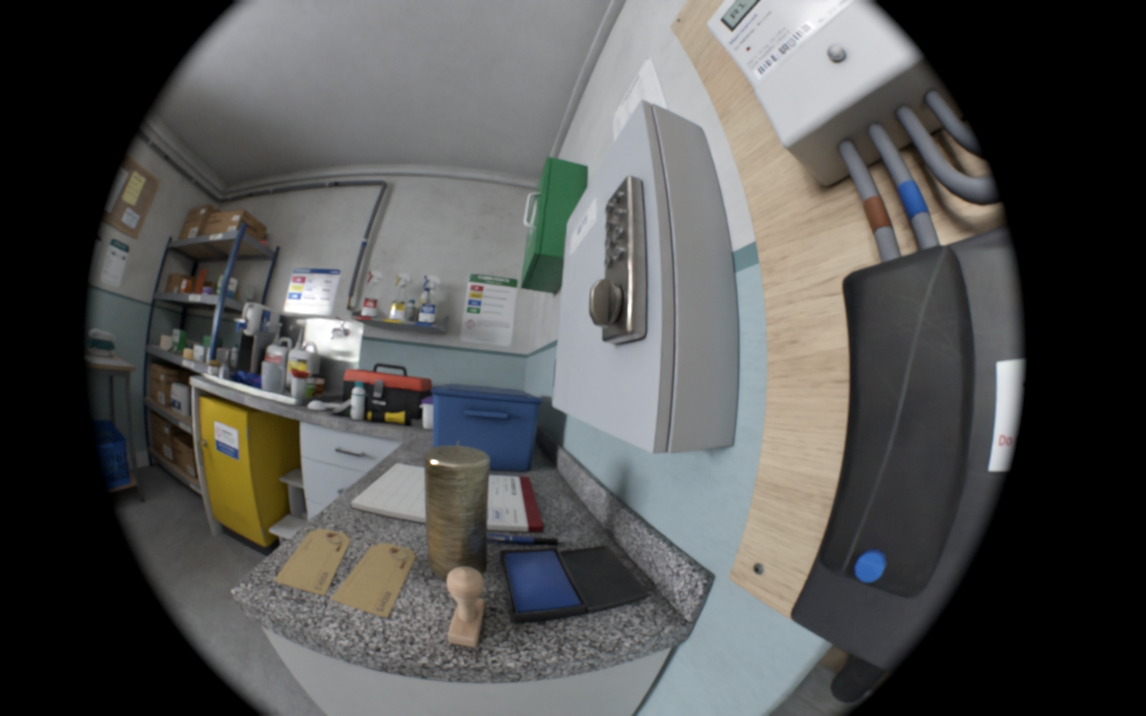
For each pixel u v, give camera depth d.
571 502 0.460
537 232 0.652
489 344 1.506
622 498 0.356
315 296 1.261
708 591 0.159
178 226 0.588
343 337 1.294
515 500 0.427
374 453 0.799
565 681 0.124
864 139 0.051
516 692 0.112
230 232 0.761
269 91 0.496
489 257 1.552
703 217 0.207
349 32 0.424
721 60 0.155
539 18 0.562
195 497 0.534
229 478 0.582
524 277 0.822
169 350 0.587
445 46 0.661
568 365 0.400
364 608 0.131
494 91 0.962
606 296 0.220
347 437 0.778
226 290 0.772
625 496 0.349
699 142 0.225
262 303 1.110
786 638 0.071
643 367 0.201
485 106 1.059
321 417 0.741
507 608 0.183
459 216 1.529
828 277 0.108
